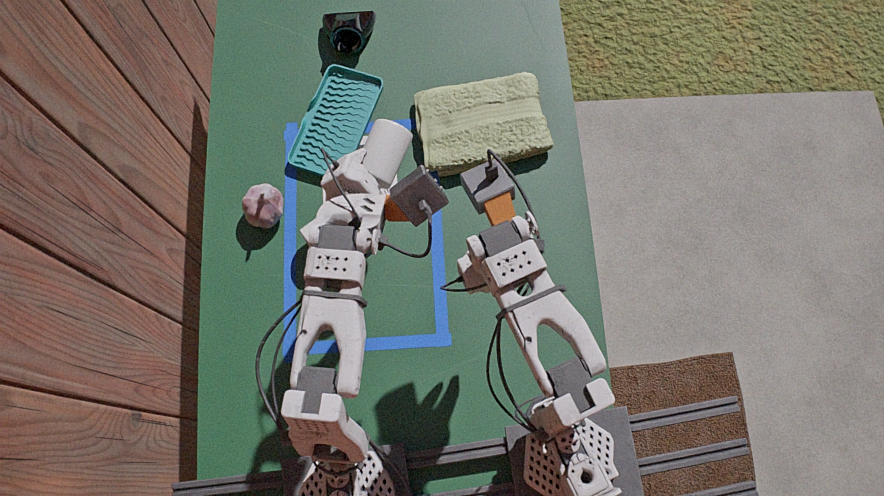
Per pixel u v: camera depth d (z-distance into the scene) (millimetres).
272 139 964
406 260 909
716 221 1683
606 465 787
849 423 1531
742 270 1645
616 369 1576
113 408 799
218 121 975
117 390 811
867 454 1508
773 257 1653
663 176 1720
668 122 1763
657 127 1760
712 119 1764
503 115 935
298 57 1002
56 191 703
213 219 931
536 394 855
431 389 859
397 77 988
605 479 733
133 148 903
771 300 1622
